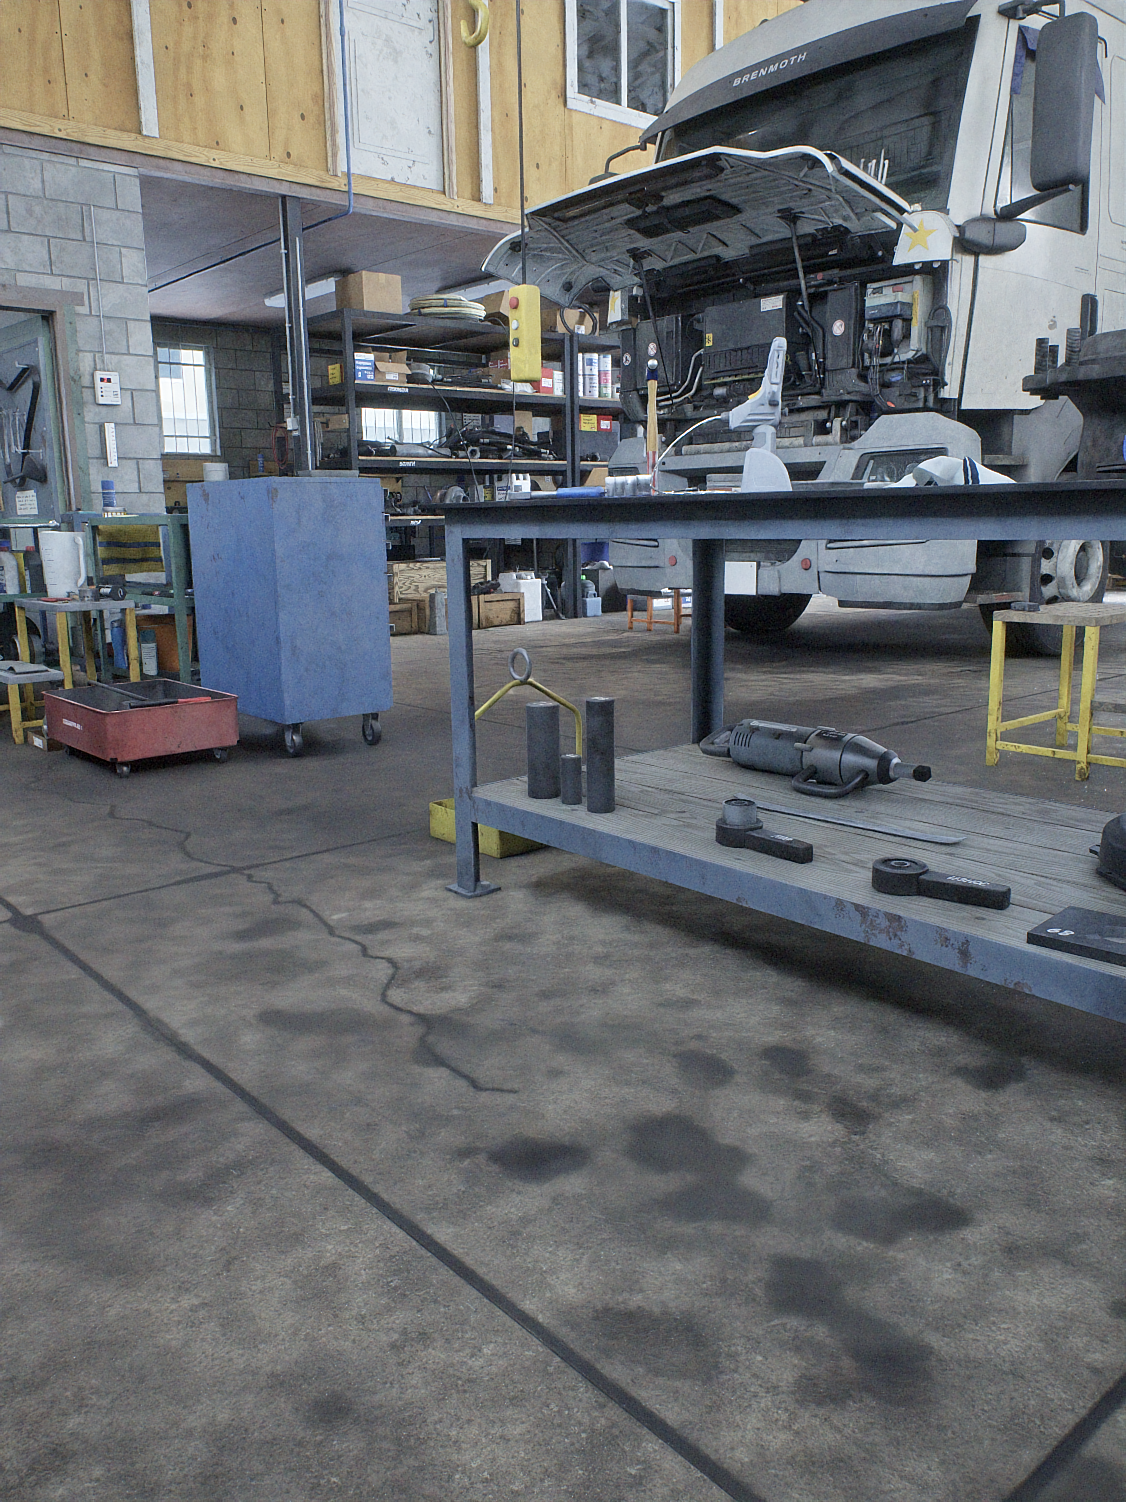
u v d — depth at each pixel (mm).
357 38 7533
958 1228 1351
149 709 3795
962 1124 1580
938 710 4852
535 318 2781
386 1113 1635
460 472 9812
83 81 6509
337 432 13126
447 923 2399
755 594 6331
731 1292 1247
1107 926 1620
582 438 9874
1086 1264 1283
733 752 2720
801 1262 1294
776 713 4846
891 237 5656
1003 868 1942
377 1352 1166
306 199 7495
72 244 6598
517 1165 1498
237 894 2610
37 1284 1280
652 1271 1284
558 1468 1020
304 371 7604
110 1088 1722
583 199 5752
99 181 6647
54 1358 1165
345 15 7465
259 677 4104
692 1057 1787
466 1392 1111
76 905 2552
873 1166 1482
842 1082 1702
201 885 2678
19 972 2176
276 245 8728
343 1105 1660
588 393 9342
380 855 2893
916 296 5688
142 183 7081
